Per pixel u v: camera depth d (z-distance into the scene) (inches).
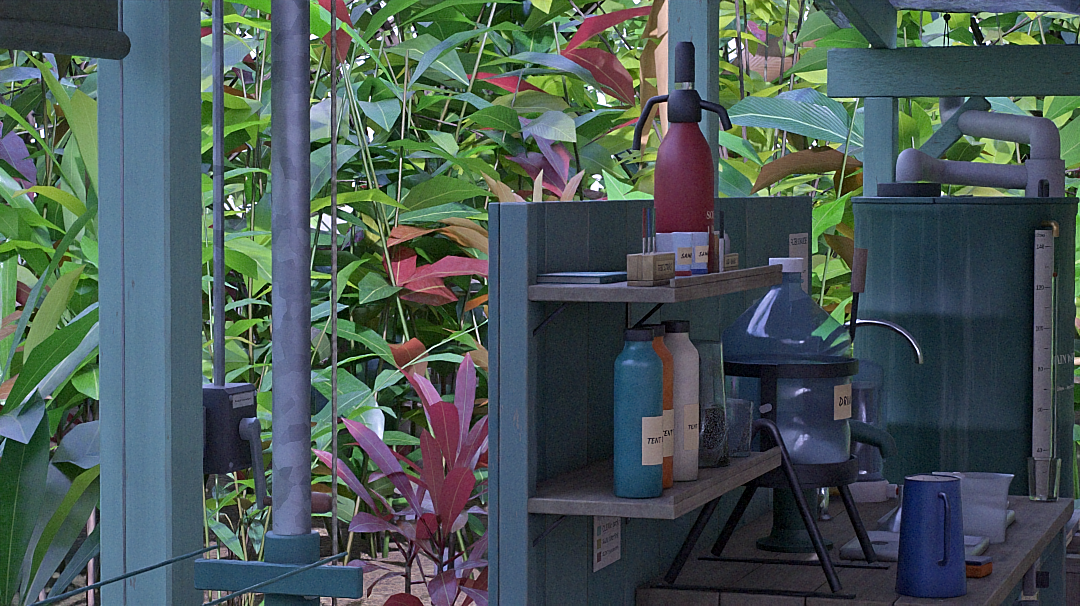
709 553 184.16
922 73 277.35
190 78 107.80
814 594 164.82
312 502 112.57
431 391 288.02
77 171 334.83
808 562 178.62
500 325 140.07
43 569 197.60
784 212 212.07
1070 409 230.59
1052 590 215.49
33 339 320.40
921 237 225.46
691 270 149.07
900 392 227.38
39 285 211.47
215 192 112.68
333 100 102.92
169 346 106.37
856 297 176.03
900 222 226.74
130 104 106.28
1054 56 272.69
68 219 337.56
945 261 224.59
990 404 224.67
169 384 106.45
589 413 157.50
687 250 145.54
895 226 227.19
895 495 214.80
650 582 170.77
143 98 106.07
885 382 228.68
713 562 179.81
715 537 190.23
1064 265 228.11
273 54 101.64
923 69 277.29
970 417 224.74
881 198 228.03
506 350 140.01
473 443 277.07
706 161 155.62
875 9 270.97
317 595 100.88
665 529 175.92
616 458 140.42
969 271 224.14
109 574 107.60
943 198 224.12
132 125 106.29
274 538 102.06
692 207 155.12
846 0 255.64
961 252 224.17
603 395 160.45
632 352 139.86
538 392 147.34
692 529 167.53
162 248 106.10
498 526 140.79
